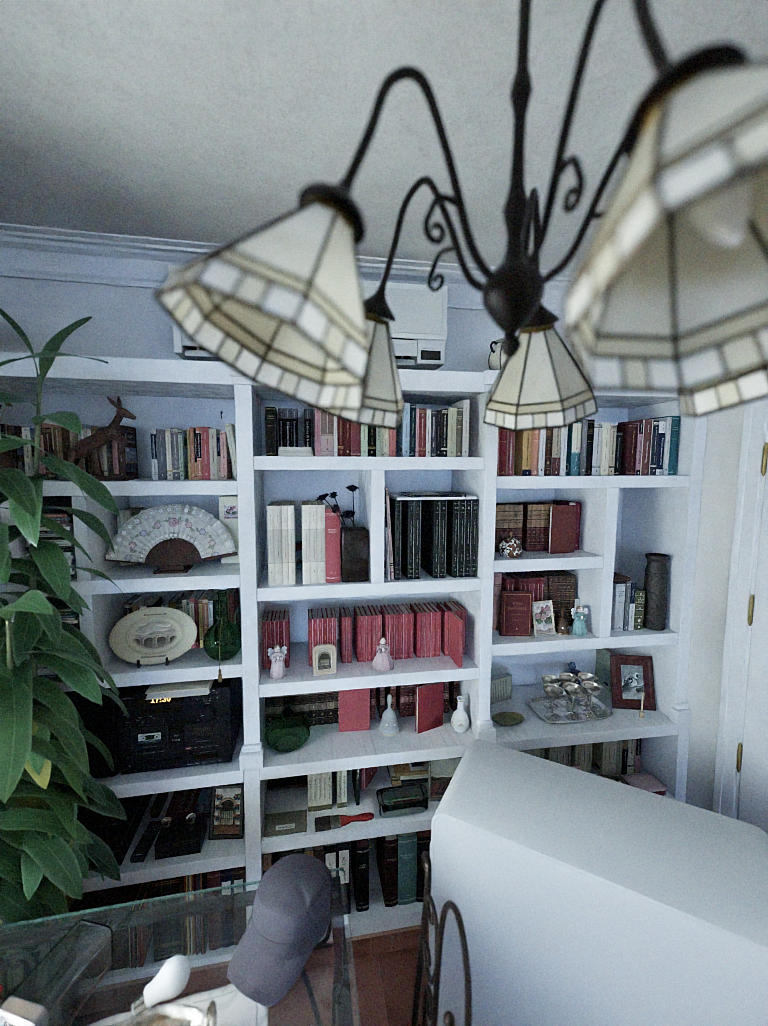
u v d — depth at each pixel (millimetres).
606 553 1728
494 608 1817
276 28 806
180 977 923
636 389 345
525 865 1135
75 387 1524
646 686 1936
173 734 1529
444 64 874
